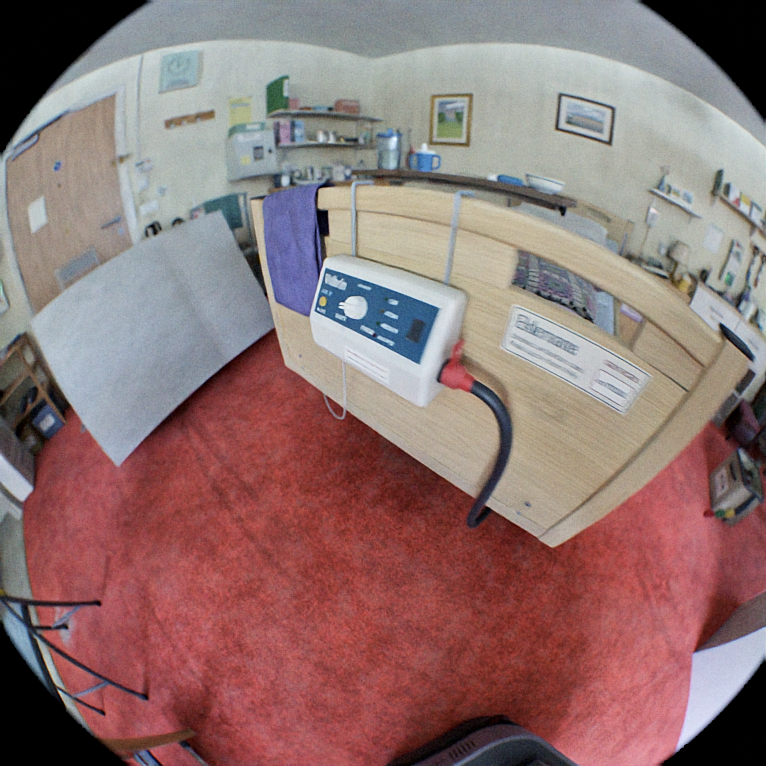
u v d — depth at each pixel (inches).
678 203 34.25
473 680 19.53
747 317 28.51
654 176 37.75
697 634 12.47
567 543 31.66
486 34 31.13
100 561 21.86
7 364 19.98
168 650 16.82
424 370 14.83
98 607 16.00
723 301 33.03
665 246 46.76
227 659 18.89
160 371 37.15
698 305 39.90
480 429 20.10
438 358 14.73
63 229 25.17
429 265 15.39
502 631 23.94
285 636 22.93
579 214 59.20
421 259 15.45
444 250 14.14
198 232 40.87
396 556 31.71
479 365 17.08
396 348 15.51
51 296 29.94
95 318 26.35
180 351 40.29
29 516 18.17
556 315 12.04
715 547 23.05
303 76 49.91
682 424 8.98
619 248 56.24
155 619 19.45
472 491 24.83
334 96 63.25
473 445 21.60
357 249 18.23
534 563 30.16
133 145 29.31
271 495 36.72
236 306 49.54
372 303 15.96
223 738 9.25
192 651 18.12
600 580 26.62
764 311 25.91
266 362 58.32
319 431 45.66
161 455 38.99
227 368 56.62
